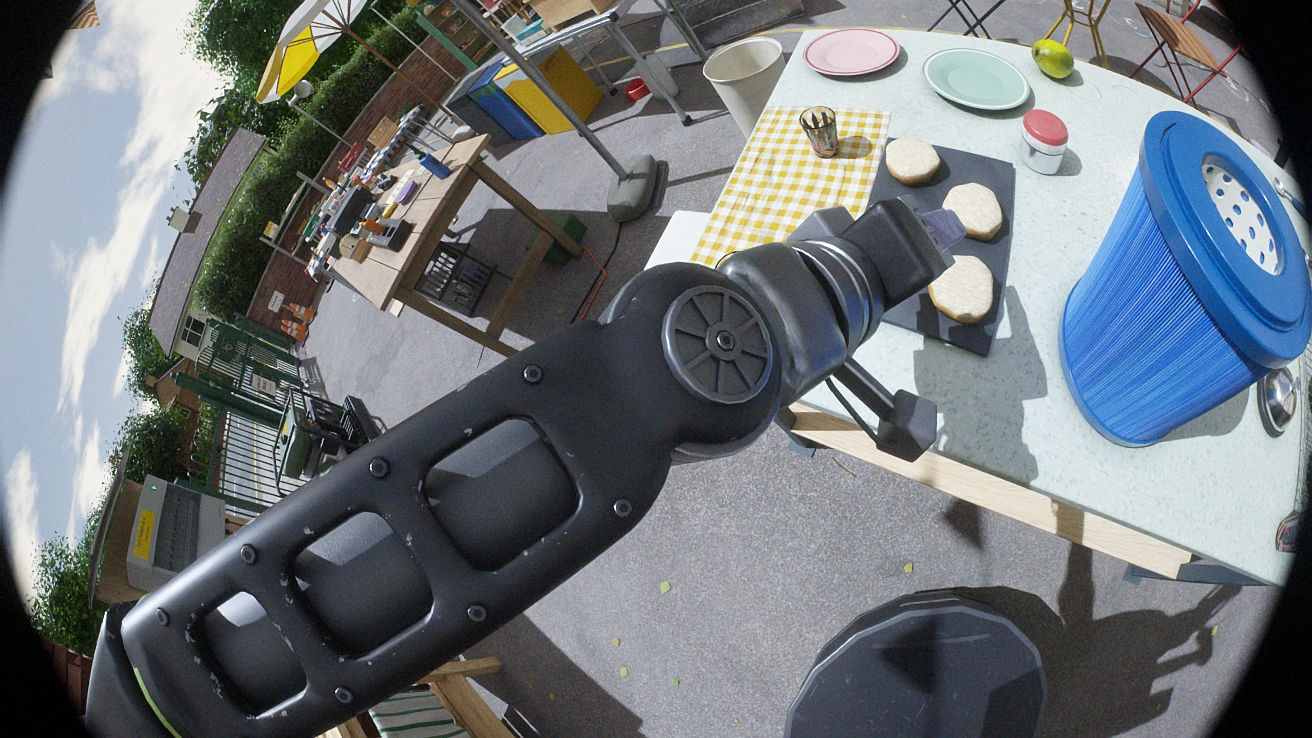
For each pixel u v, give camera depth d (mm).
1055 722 391
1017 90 329
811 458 1066
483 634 84
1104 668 373
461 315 2266
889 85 458
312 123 5047
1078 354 219
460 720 969
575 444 106
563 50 2095
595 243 1853
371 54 5064
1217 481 101
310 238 4033
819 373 150
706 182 1643
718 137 1717
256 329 5155
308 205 5115
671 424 117
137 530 570
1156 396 131
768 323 143
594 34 3232
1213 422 121
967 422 297
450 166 1297
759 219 491
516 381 104
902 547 853
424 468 89
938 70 407
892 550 864
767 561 1019
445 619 79
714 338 123
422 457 89
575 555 98
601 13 1319
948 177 366
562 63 2128
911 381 338
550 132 2573
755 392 124
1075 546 583
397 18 5201
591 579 1259
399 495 84
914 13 1397
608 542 104
